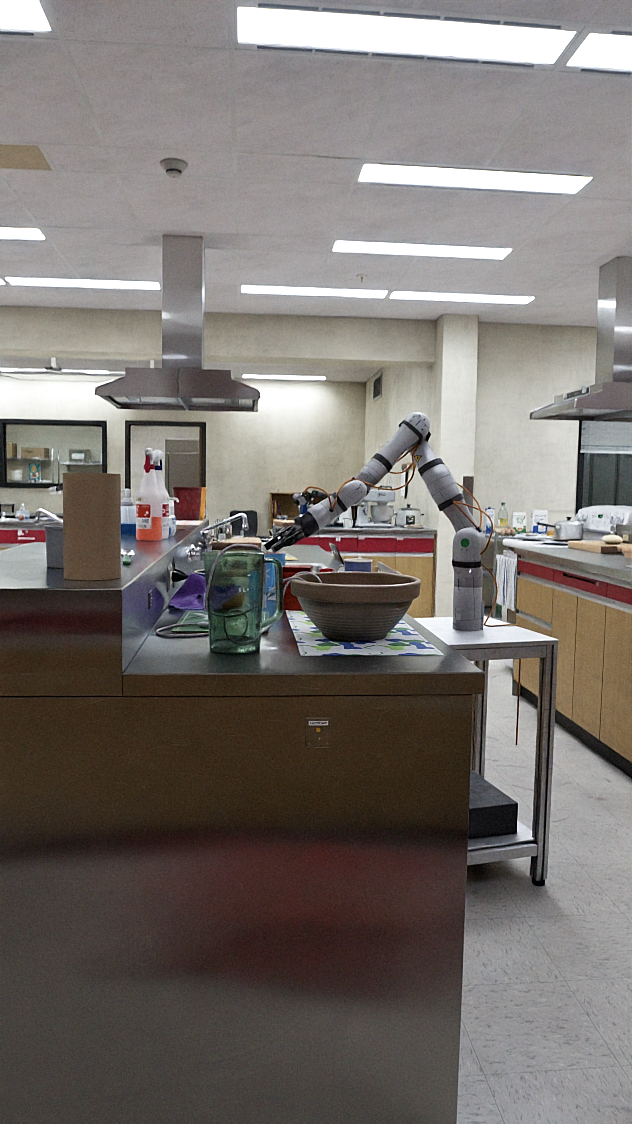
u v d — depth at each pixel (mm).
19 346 6634
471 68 2775
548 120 3154
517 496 7117
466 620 2536
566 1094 1602
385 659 1506
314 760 1399
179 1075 1426
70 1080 1408
